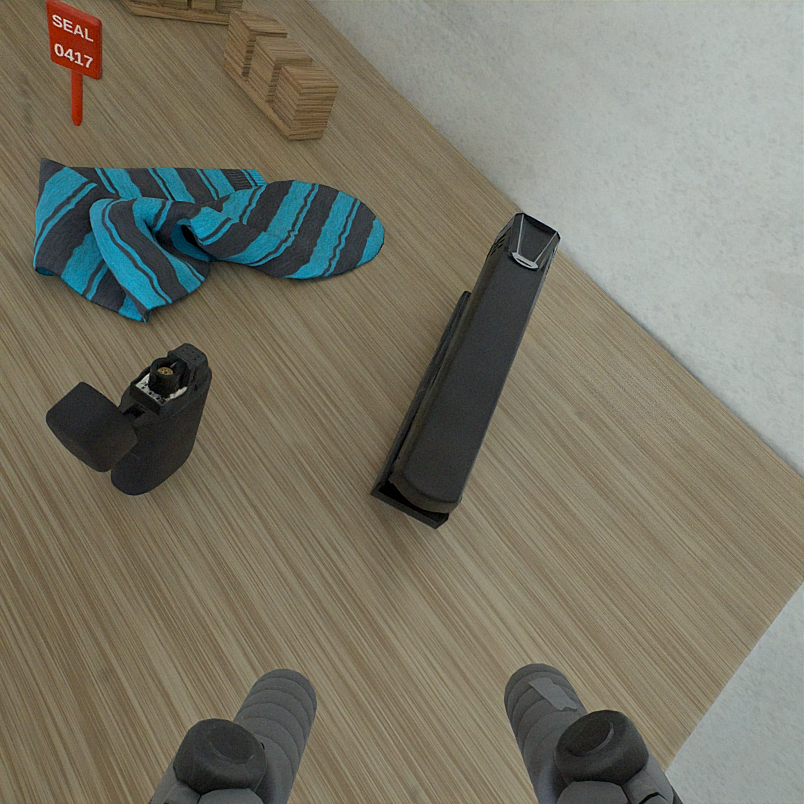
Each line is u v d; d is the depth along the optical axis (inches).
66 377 10.80
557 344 16.63
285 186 16.04
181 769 4.39
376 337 14.24
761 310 17.07
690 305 18.27
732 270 17.27
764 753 20.94
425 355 14.48
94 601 8.87
